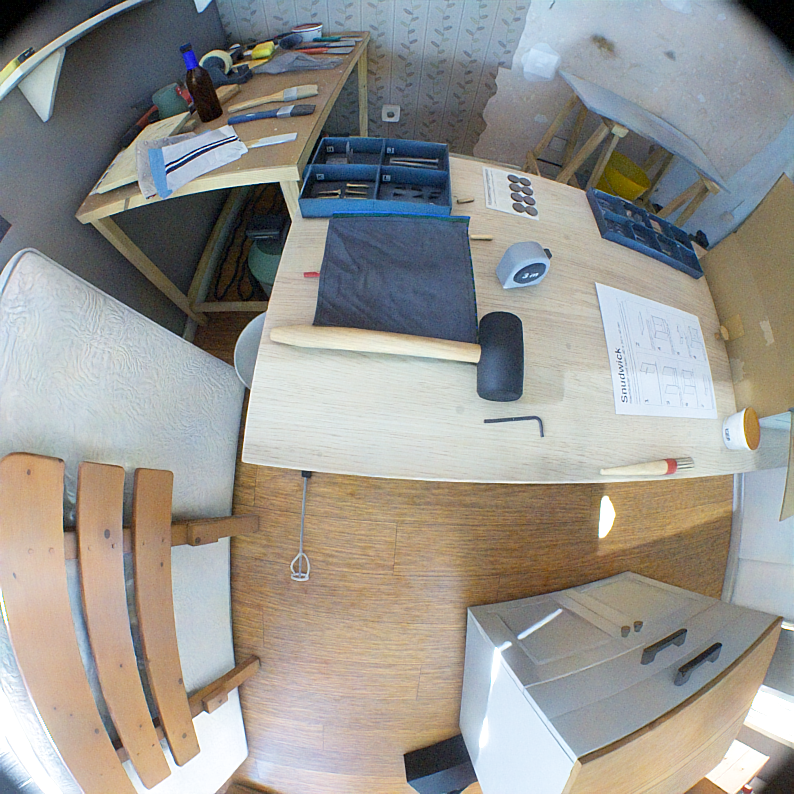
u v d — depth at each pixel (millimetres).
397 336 351
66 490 388
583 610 787
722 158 703
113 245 606
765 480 866
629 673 407
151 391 637
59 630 256
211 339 1145
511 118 1049
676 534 1045
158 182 414
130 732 285
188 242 980
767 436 383
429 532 1036
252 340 938
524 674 529
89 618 333
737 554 941
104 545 417
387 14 583
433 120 1141
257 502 1031
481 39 659
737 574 907
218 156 430
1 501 218
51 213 353
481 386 335
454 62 799
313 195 422
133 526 507
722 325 420
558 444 362
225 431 952
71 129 285
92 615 342
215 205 1090
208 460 864
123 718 292
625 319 404
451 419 363
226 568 920
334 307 383
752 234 283
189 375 776
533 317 395
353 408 361
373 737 834
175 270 945
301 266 397
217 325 1158
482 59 759
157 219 763
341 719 852
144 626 461
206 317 1137
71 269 477
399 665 923
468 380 373
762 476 892
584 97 613
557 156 1206
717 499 1083
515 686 516
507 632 763
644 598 731
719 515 1065
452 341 351
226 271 1212
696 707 218
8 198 214
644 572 1009
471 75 854
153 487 568
